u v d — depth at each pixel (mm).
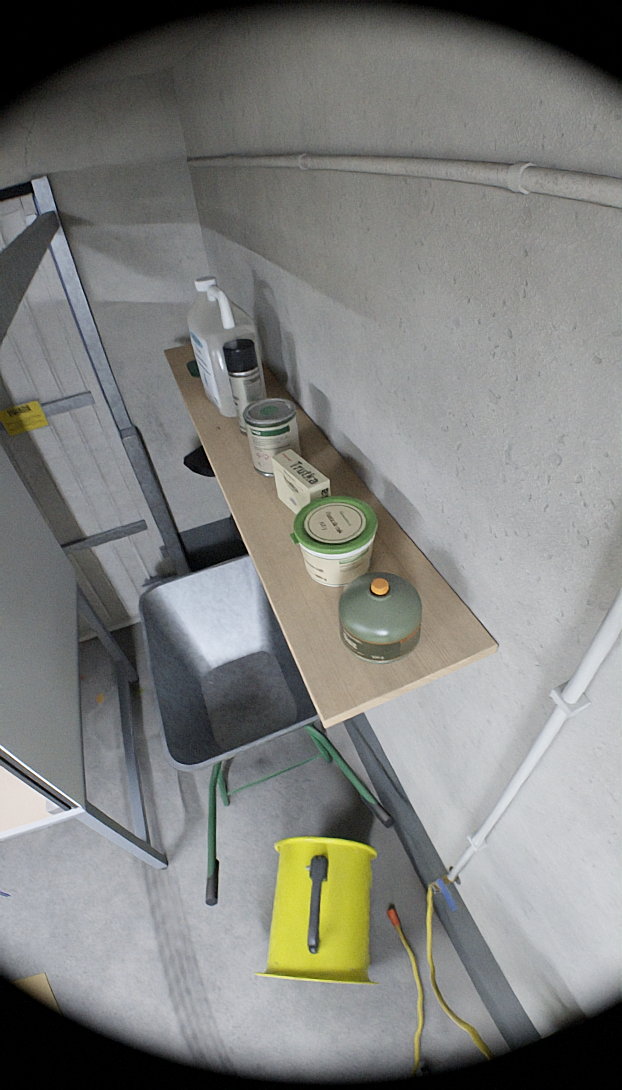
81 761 1318
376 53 421
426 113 399
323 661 610
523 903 795
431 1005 1360
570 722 514
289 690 1930
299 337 971
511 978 992
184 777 2010
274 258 952
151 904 1643
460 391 516
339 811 1872
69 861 1758
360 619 571
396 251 536
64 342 1672
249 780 1987
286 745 2092
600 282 311
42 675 1254
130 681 2350
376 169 479
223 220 1246
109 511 2186
